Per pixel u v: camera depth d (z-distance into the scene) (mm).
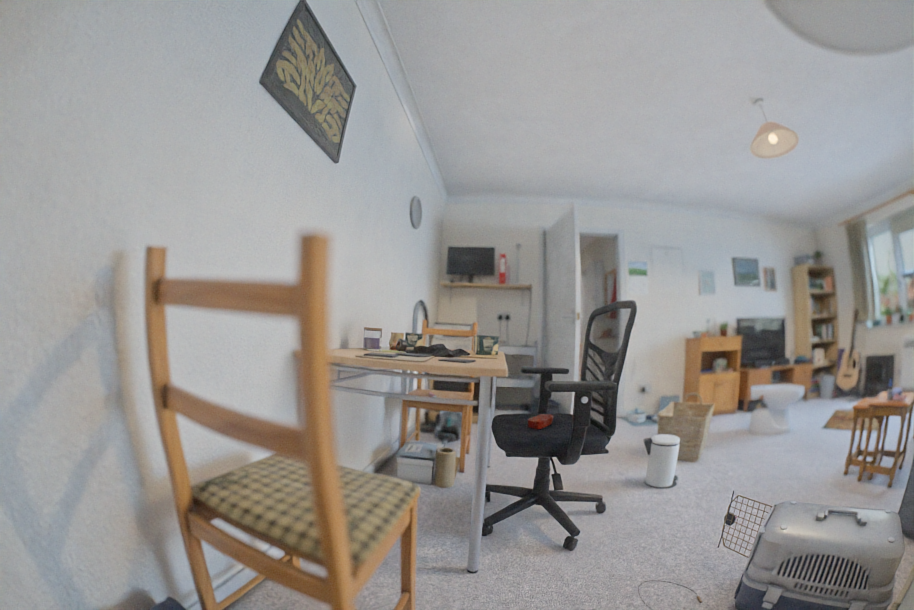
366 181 1590
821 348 2693
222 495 450
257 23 659
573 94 1895
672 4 1026
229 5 536
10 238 181
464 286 3440
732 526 834
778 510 514
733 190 2699
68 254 299
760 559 422
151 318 405
